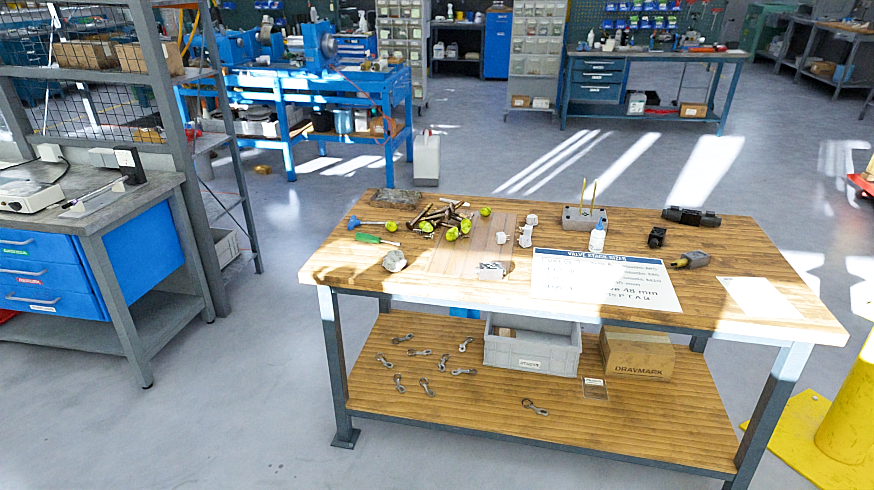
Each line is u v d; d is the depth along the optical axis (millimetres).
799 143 5553
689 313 1453
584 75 5751
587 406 1983
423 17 6223
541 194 4388
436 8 9022
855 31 6798
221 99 2716
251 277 3225
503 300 1542
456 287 1573
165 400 2316
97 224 1967
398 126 4901
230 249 3066
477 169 4944
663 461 1789
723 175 4748
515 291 1552
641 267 1670
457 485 1925
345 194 4408
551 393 2042
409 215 2036
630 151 5390
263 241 3651
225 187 4555
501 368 2169
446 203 2139
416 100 6666
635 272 1643
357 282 1624
